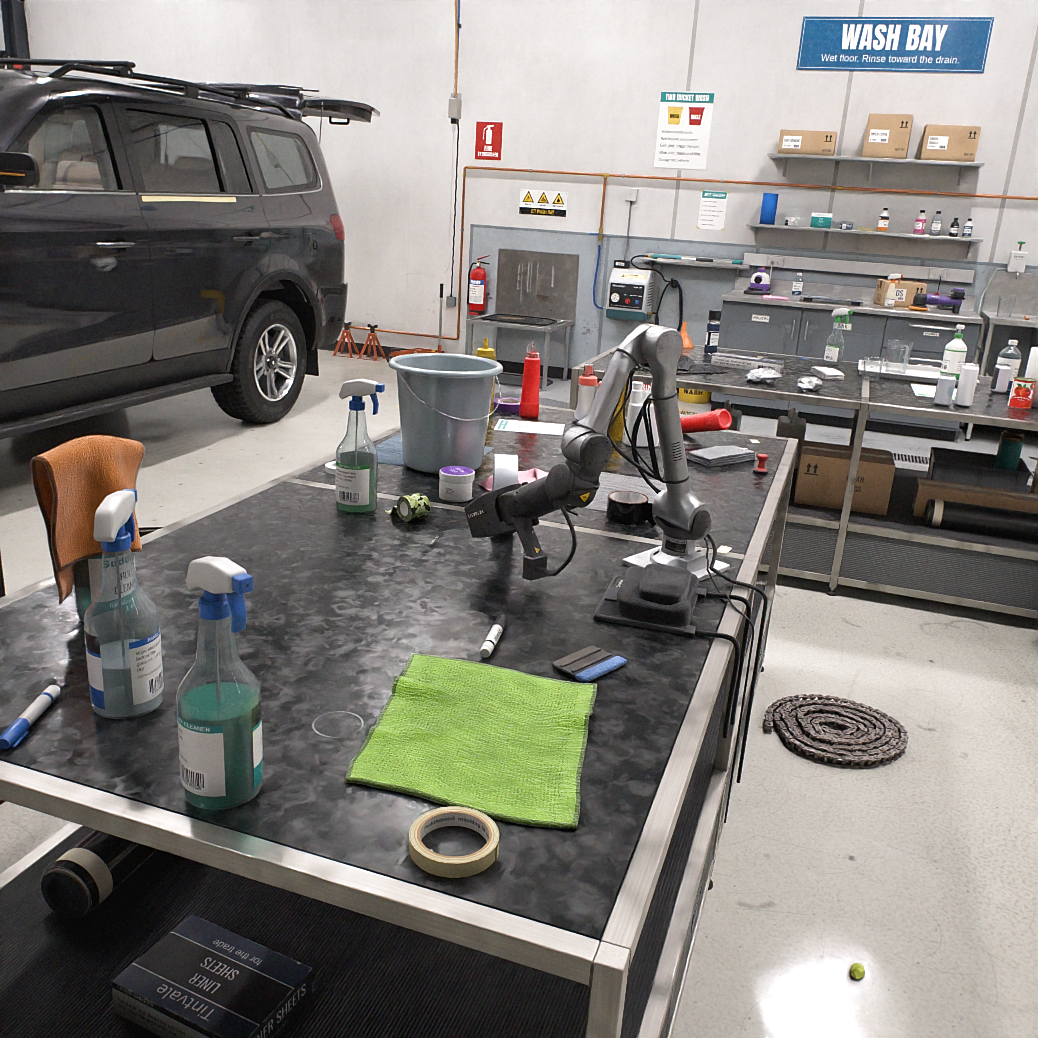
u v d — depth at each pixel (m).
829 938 2.093
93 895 1.559
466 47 7.939
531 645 1.528
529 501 1.720
